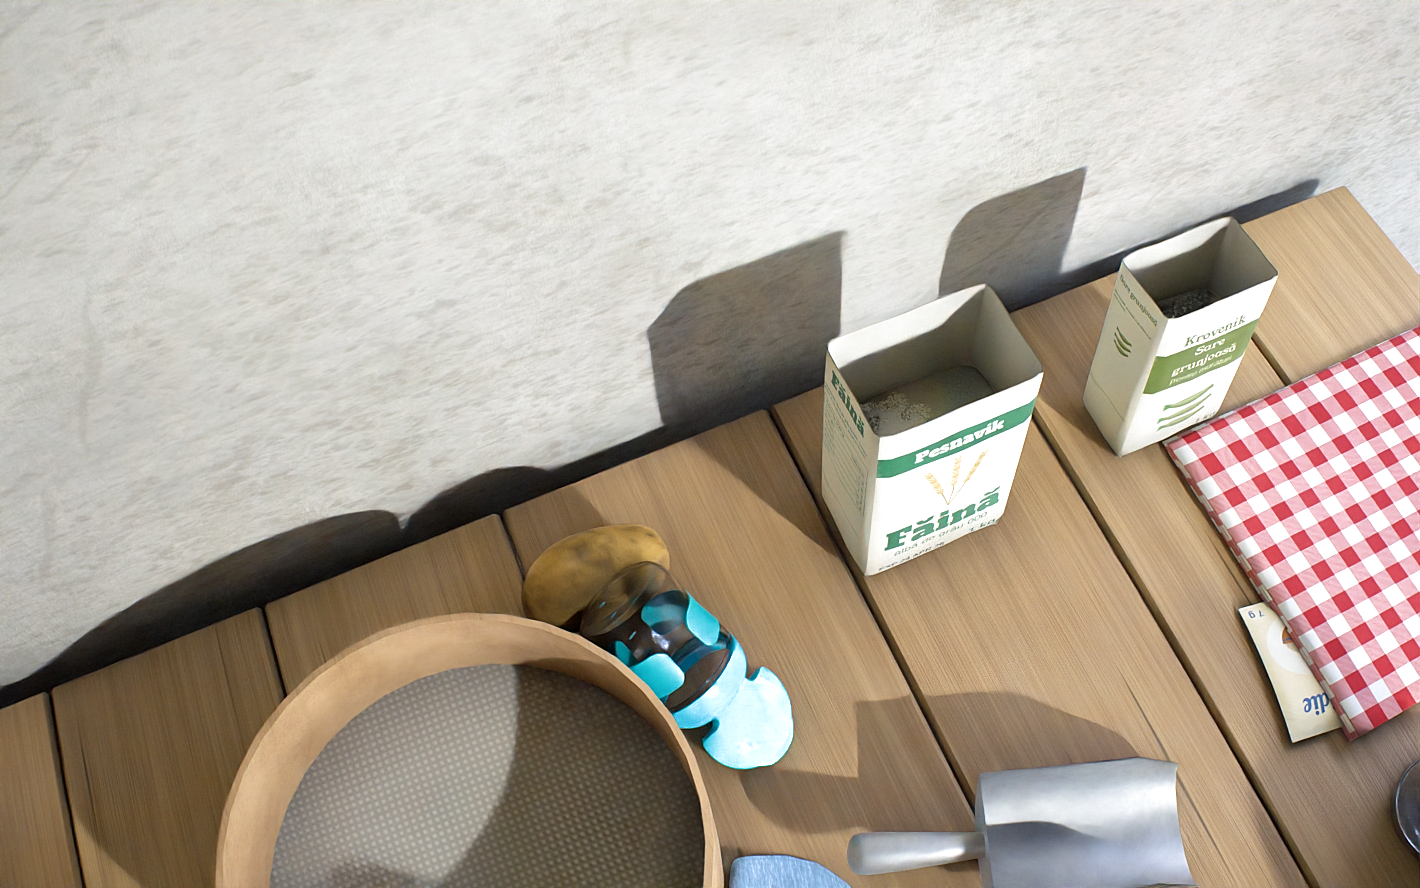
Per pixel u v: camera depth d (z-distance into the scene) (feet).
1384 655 2.396
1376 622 2.432
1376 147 3.111
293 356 2.141
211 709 2.482
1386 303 2.858
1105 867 2.230
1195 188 2.909
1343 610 2.447
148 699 2.497
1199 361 2.419
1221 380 2.539
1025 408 2.204
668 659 2.253
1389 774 2.297
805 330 2.736
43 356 1.880
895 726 2.413
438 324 2.236
